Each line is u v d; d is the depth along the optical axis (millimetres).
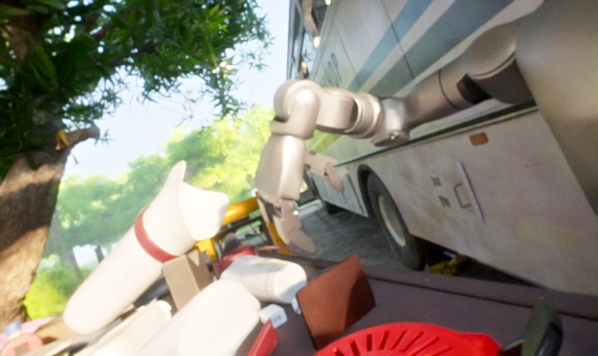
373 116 483
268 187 416
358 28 1830
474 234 1462
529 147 965
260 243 7540
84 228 18110
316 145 5038
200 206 782
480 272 2319
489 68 382
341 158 3610
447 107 458
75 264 9833
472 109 1149
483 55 392
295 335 452
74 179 32024
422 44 1292
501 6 873
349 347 276
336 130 447
